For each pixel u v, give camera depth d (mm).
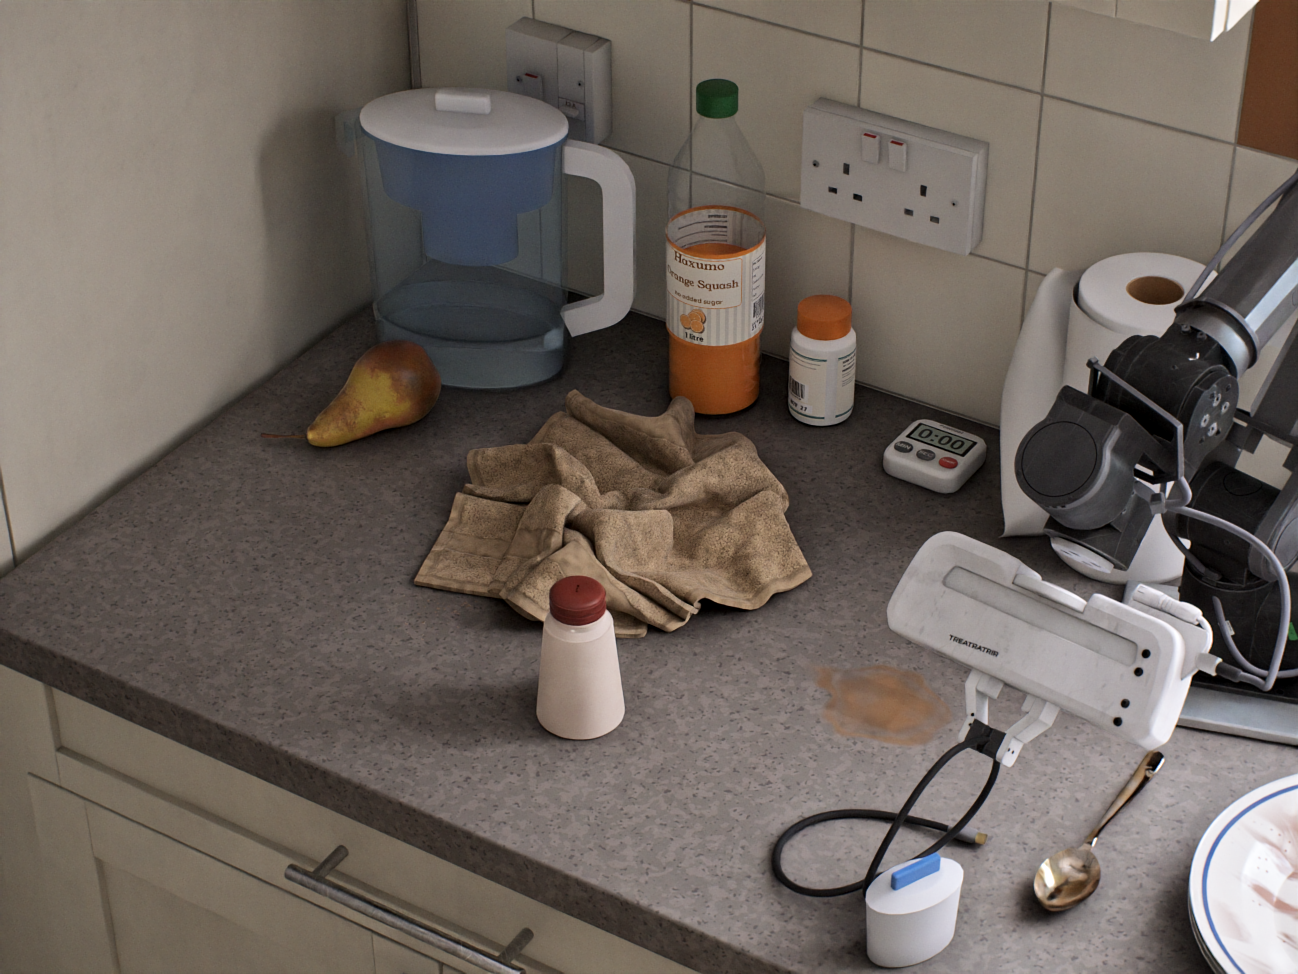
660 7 2148
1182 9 1536
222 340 2207
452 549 2035
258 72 2138
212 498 2100
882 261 2157
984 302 2123
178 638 1957
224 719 1883
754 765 1842
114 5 1965
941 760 1652
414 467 2134
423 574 2012
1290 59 1876
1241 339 1694
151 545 2050
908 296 2161
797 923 1718
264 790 1968
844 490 2108
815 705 1894
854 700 1898
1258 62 1891
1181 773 1835
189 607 1987
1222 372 1676
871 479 2120
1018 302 2106
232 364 2229
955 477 2095
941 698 1900
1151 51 1932
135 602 1992
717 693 1905
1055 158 2021
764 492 2034
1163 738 1639
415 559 2035
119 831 2086
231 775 1980
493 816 1801
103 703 1944
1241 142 1930
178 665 1932
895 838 1783
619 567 1985
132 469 2155
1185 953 1696
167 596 1998
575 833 1787
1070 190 2028
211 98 2097
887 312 2181
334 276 2319
